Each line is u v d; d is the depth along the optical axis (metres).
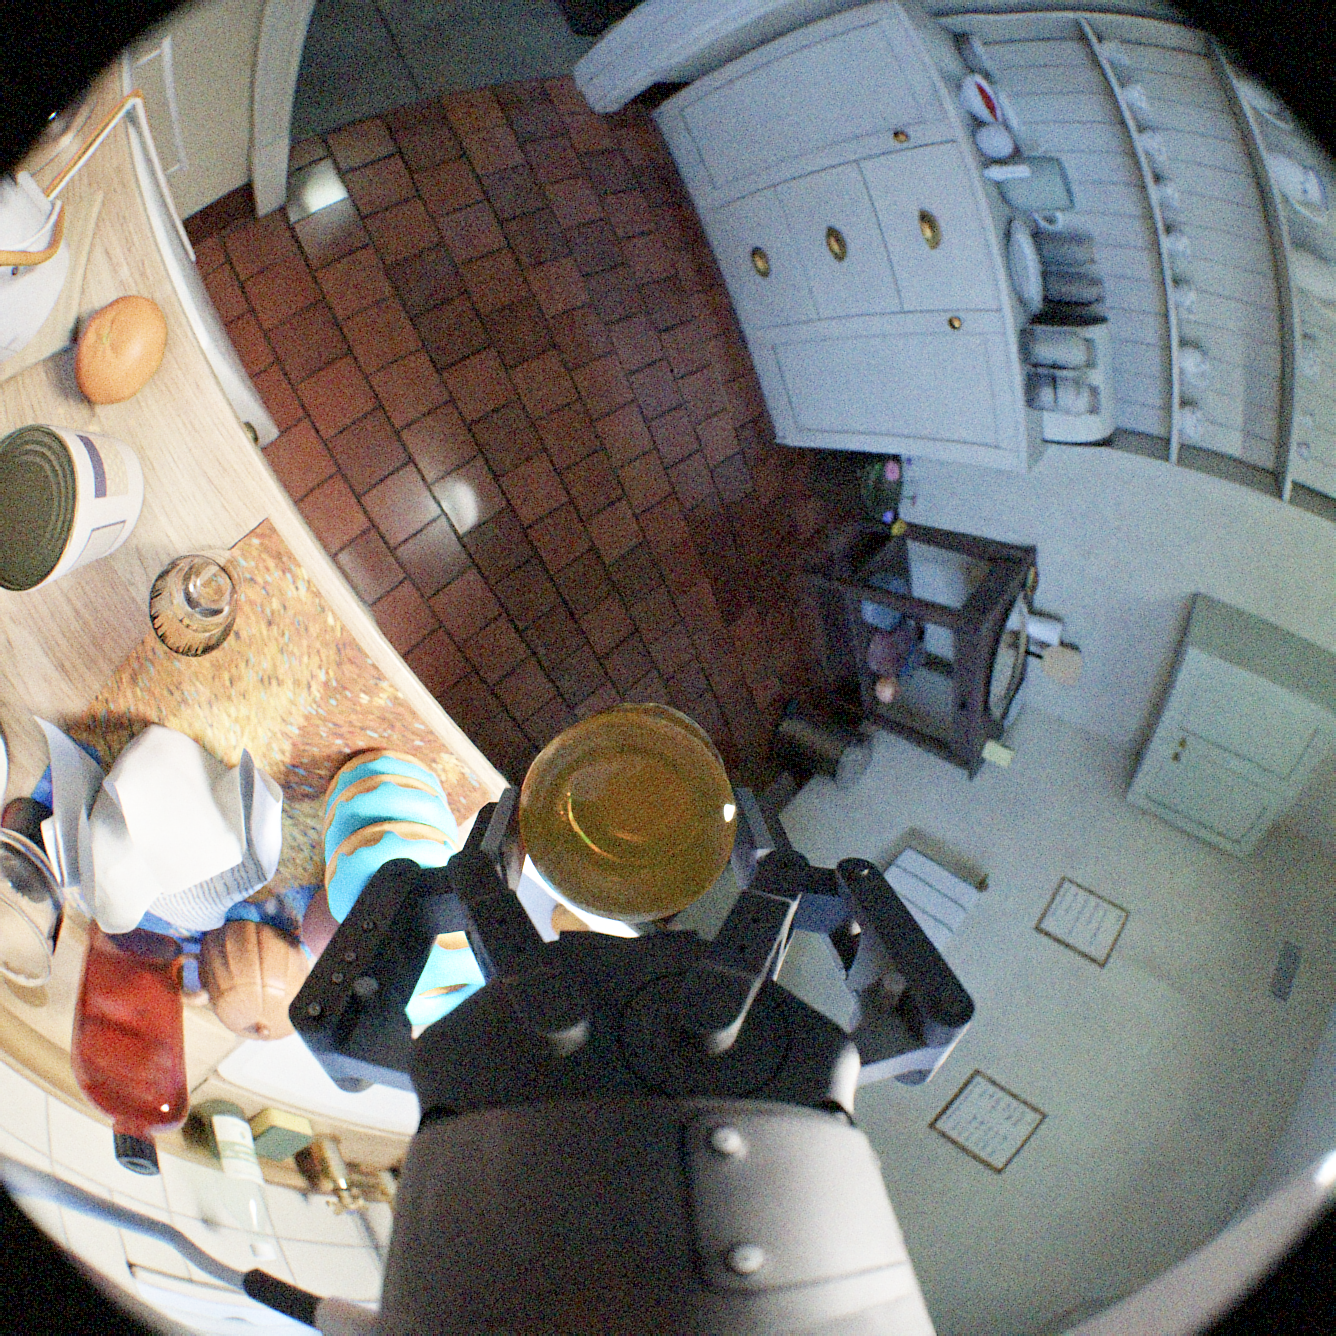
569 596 1.410
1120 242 0.630
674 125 0.893
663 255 1.164
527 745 1.488
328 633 0.291
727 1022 0.076
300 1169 0.340
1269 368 0.493
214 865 0.202
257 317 0.667
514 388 1.110
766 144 0.821
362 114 0.525
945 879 1.603
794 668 2.153
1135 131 0.292
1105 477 1.183
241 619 0.250
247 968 0.257
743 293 1.269
